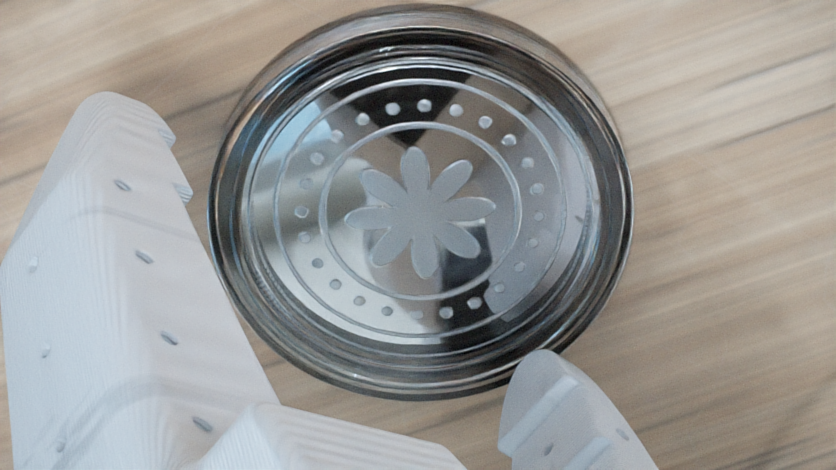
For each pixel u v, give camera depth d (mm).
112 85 176
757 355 194
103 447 117
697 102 178
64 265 132
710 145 181
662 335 193
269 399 127
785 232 186
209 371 125
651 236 186
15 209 183
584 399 170
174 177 147
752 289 190
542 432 173
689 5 173
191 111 178
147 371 120
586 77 176
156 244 136
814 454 201
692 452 201
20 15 172
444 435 199
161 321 126
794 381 196
